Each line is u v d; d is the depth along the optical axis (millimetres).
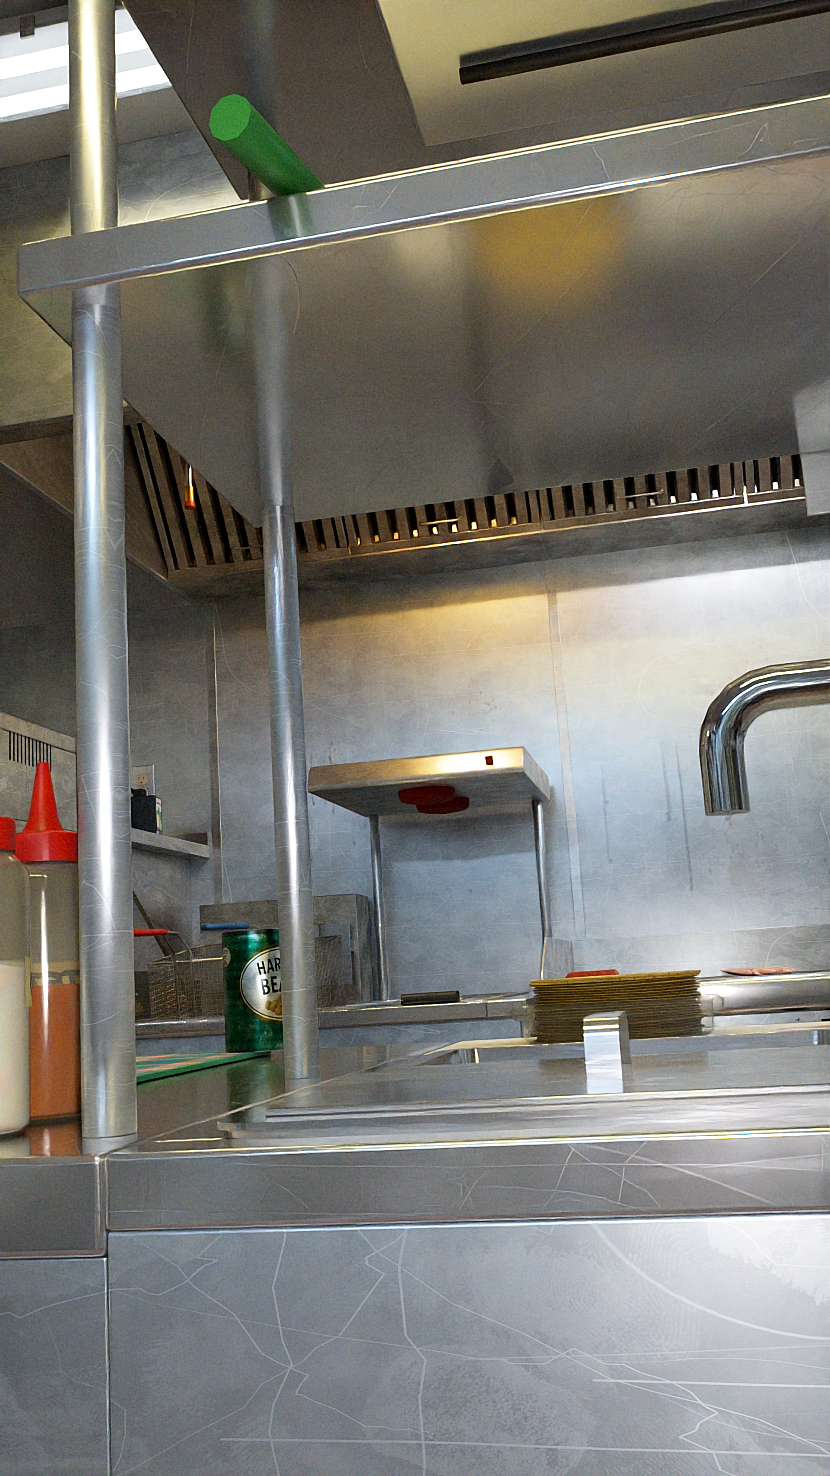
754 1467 449
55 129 2294
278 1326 491
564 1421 464
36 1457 501
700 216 611
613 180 586
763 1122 482
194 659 3386
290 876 891
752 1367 455
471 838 3151
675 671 3118
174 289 645
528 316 693
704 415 834
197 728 3351
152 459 3084
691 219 613
